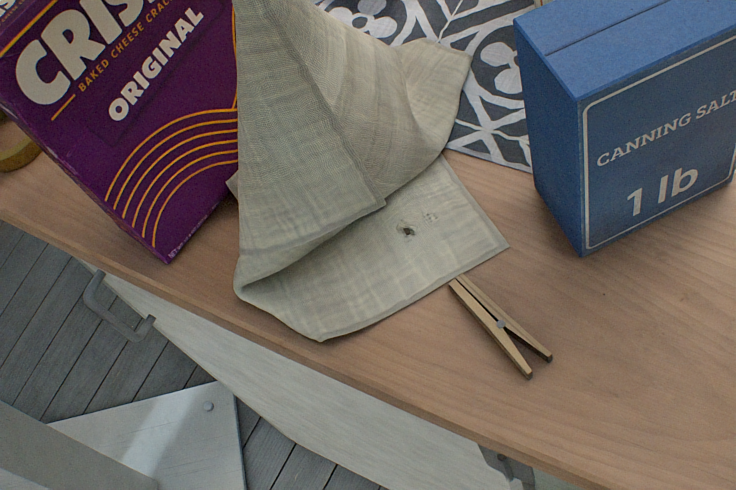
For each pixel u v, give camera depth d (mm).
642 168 409
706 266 447
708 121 397
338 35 409
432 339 468
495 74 550
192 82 480
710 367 418
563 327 452
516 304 466
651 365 428
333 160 422
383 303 485
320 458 1396
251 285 505
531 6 573
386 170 470
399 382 460
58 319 1687
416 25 590
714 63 356
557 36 360
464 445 630
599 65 346
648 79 347
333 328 478
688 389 416
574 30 359
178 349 1576
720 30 339
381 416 698
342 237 516
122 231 566
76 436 1521
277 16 360
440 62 559
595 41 353
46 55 392
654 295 447
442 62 558
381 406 655
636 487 398
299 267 512
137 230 502
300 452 1411
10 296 1754
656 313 441
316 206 441
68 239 576
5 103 397
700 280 444
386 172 471
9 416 1040
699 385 415
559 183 433
